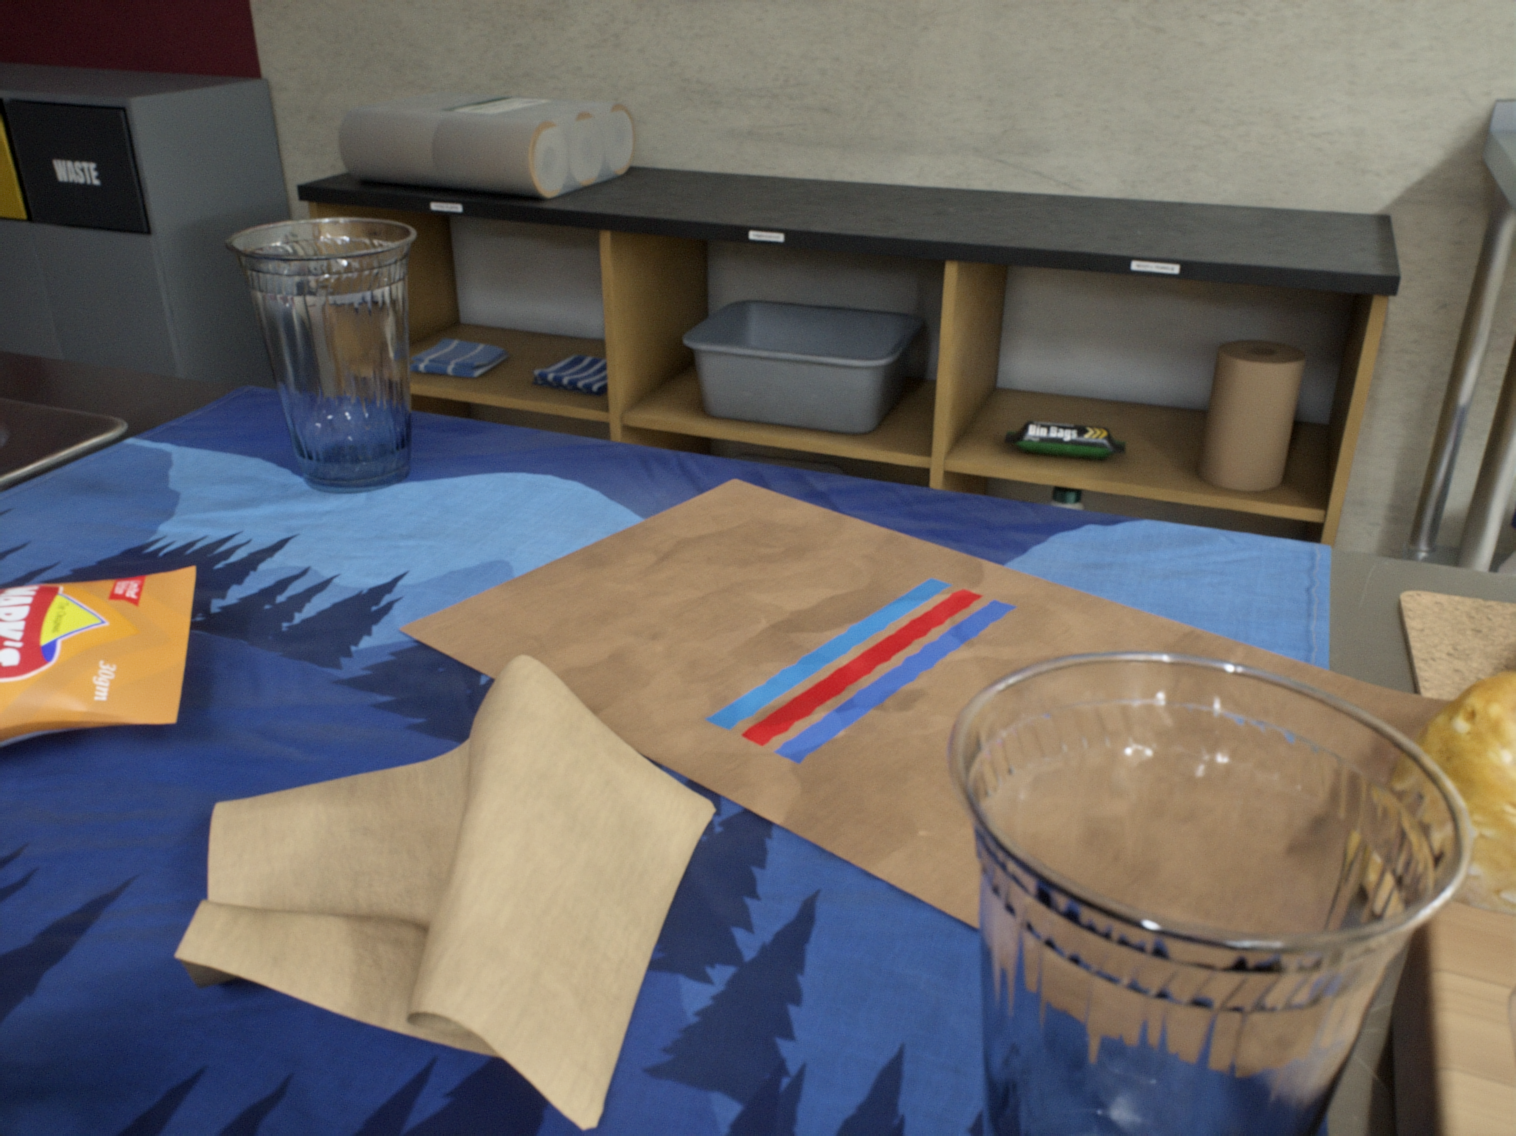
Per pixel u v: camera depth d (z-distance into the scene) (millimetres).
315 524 702
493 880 371
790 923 421
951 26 2248
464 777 479
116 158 2528
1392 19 2009
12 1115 356
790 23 2348
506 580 642
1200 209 2154
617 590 630
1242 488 2000
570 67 2539
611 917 396
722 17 2389
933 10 2249
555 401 2385
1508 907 402
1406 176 2086
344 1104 358
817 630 594
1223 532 687
